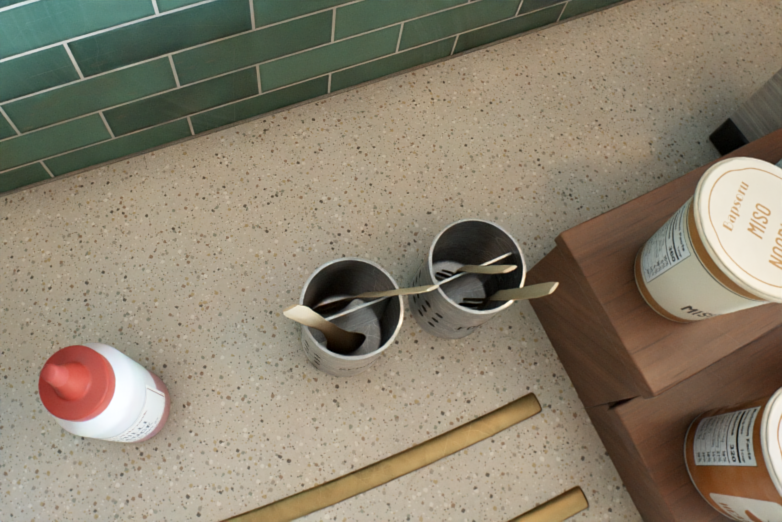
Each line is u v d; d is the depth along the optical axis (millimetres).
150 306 512
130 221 559
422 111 623
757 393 396
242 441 447
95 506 418
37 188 579
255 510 416
